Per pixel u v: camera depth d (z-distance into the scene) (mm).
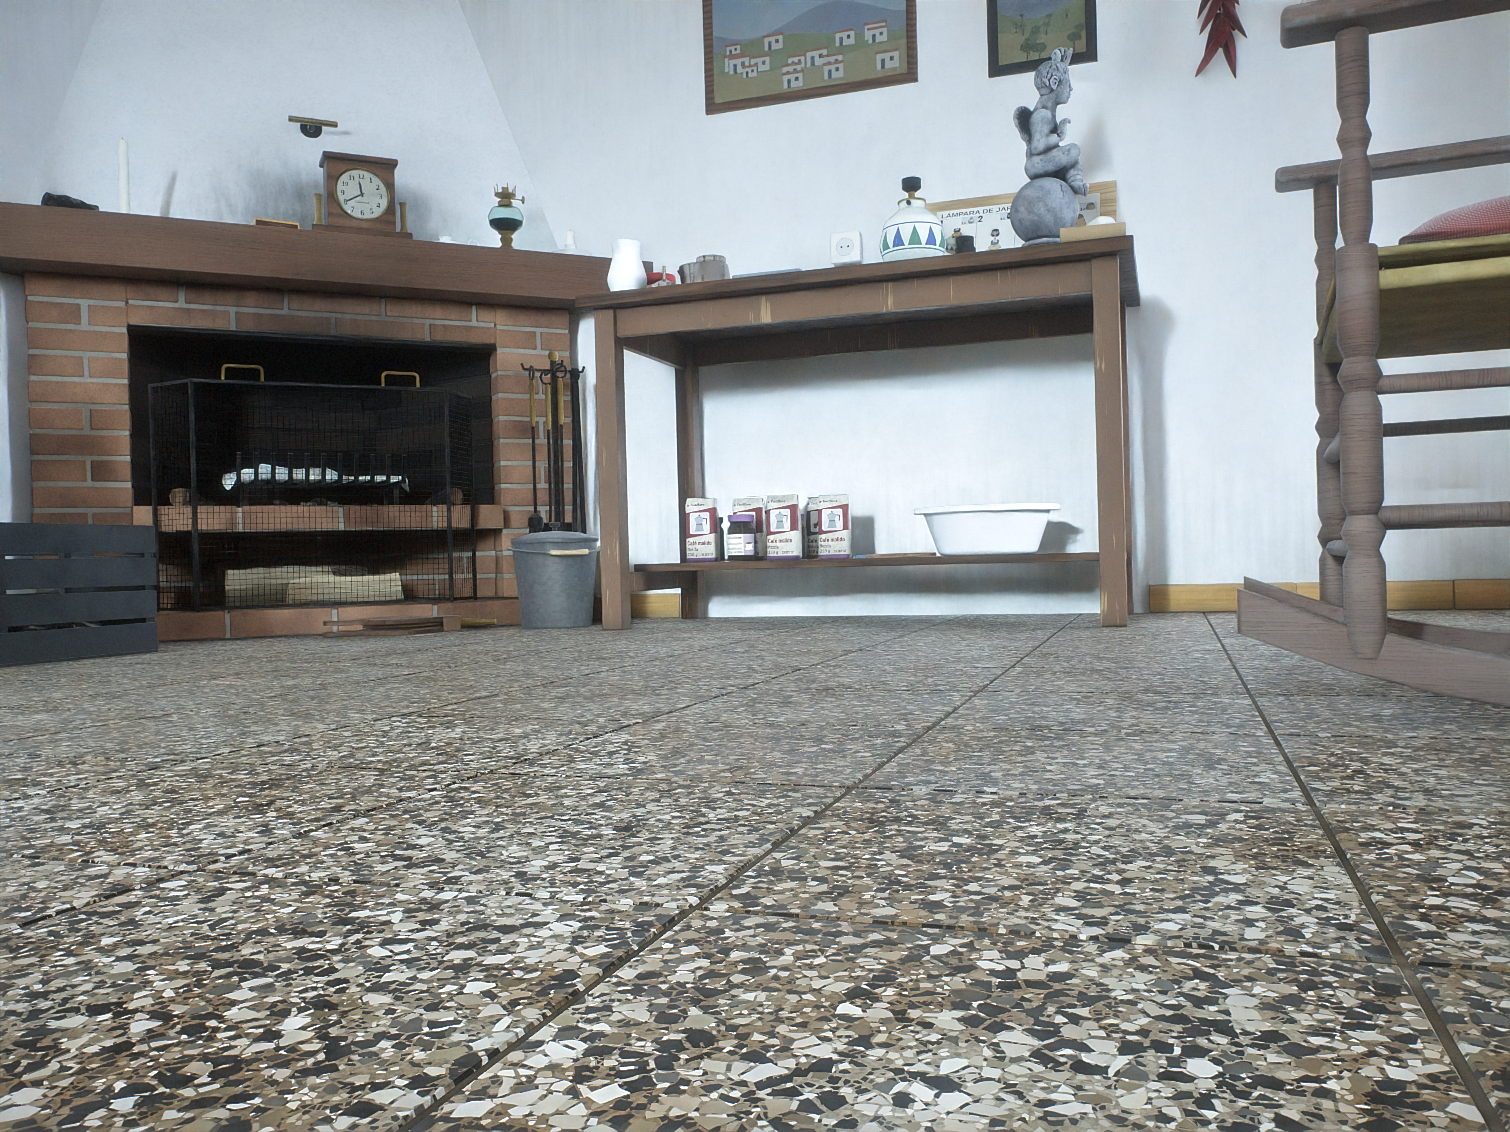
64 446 3015
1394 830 692
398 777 953
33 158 3083
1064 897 575
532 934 538
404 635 2983
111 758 1097
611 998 457
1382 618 1106
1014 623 2813
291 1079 391
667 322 2932
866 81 3342
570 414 3596
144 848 729
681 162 3544
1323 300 1585
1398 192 2923
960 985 461
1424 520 1100
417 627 3024
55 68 3151
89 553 2648
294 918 573
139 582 2548
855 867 641
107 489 3056
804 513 3433
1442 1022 417
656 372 3579
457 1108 367
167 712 1447
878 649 2134
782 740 1095
